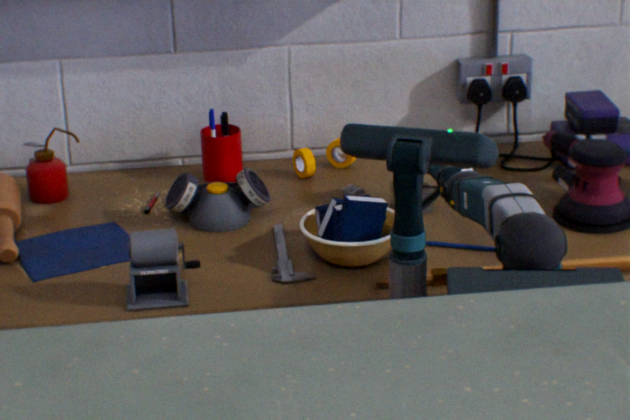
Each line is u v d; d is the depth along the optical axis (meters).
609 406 0.674
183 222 2.524
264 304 2.212
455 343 0.736
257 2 2.678
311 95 2.768
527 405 0.677
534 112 2.838
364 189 2.644
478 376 0.703
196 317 0.772
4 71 2.677
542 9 2.750
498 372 0.707
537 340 0.736
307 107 2.777
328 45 2.730
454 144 1.831
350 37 2.728
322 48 2.731
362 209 2.280
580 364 0.712
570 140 2.510
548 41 2.779
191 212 2.503
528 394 0.686
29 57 2.671
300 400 0.687
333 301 2.222
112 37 2.674
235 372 0.714
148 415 0.678
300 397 0.689
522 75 2.752
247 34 2.702
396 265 1.886
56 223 2.537
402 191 1.841
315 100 2.773
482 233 2.441
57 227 2.520
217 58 2.714
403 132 1.851
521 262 1.952
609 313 0.762
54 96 2.708
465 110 2.819
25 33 2.651
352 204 2.270
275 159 2.805
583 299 0.779
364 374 0.708
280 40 2.714
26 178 2.748
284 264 2.332
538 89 2.819
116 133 2.753
